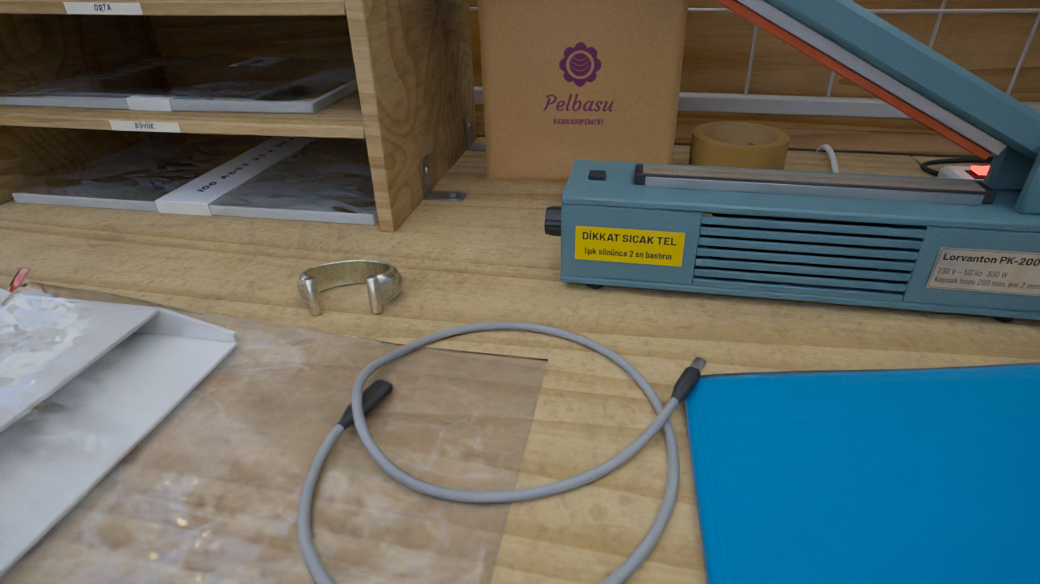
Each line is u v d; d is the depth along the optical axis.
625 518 0.270
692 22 0.760
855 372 0.323
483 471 0.295
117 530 0.268
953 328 0.393
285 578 0.246
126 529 0.268
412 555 0.255
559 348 0.382
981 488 0.246
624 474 0.292
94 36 0.696
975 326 0.395
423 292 0.444
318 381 0.357
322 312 0.420
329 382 0.356
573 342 0.387
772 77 0.775
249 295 0.444
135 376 0.351
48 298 0.391
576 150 0.624
